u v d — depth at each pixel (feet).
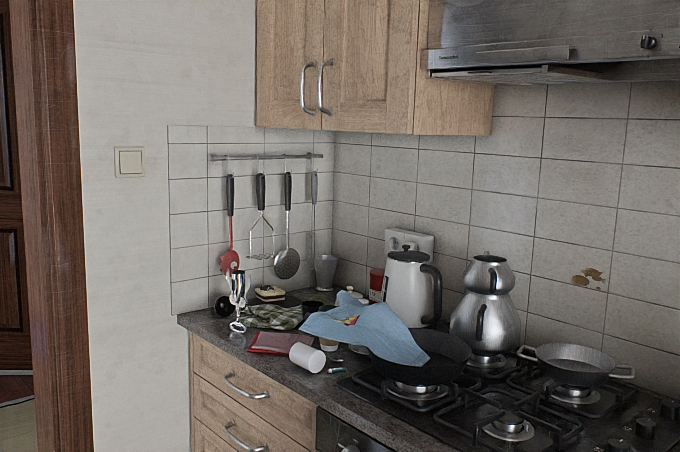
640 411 4.040
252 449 4.938
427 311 5.329
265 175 6.208
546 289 4.959
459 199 5.536
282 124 5.662
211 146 5.741
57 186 4.847
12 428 9.250
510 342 4.598
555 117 4.756
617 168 4.431
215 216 5.887
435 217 5.769
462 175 5.485
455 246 5.622
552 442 3.611
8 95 10.250
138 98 5.225
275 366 4.641
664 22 3.261
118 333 5.431
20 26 4.742
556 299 4.900
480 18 4.123
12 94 10.248
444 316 5.803
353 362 4.762
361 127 4.868
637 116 4.290
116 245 5.294
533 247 5.012
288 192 6.171
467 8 4.194
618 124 4.395
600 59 3.479
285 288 6.615
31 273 5.199
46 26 4.616
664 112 4.154
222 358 5.455
